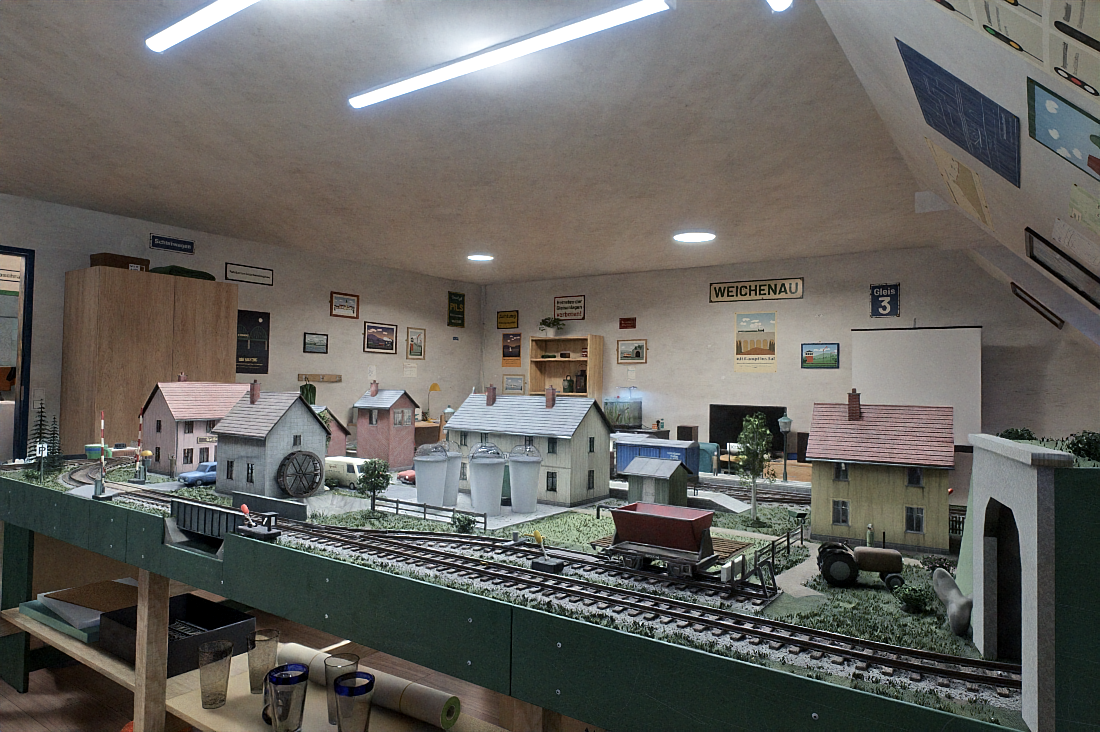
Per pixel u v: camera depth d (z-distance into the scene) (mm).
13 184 4477
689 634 919
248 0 2163
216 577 1478
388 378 7499
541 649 992
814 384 6408
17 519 2114
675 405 7196
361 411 2605
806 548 1411
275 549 1362
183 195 4673
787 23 2327
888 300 6069
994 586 862
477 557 1312
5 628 2444
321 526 1490
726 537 1527
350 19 2352
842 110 3047
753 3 2210
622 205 4729
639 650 903
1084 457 717
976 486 905
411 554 1265
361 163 3914
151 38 2462
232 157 3848
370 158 3823
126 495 1884
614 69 2690
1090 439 733
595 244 6065
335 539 1389
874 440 1488
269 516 1411
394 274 7572
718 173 3980
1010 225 3110
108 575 2793
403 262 7164
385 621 1177
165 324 5013
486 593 1086
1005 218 3051
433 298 8063
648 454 2117
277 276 6401
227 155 3815
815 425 1570
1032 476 680
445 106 3081
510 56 2504
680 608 1009
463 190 4429
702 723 851
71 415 4850
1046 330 5423
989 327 5640
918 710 719
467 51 2565
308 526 1522
